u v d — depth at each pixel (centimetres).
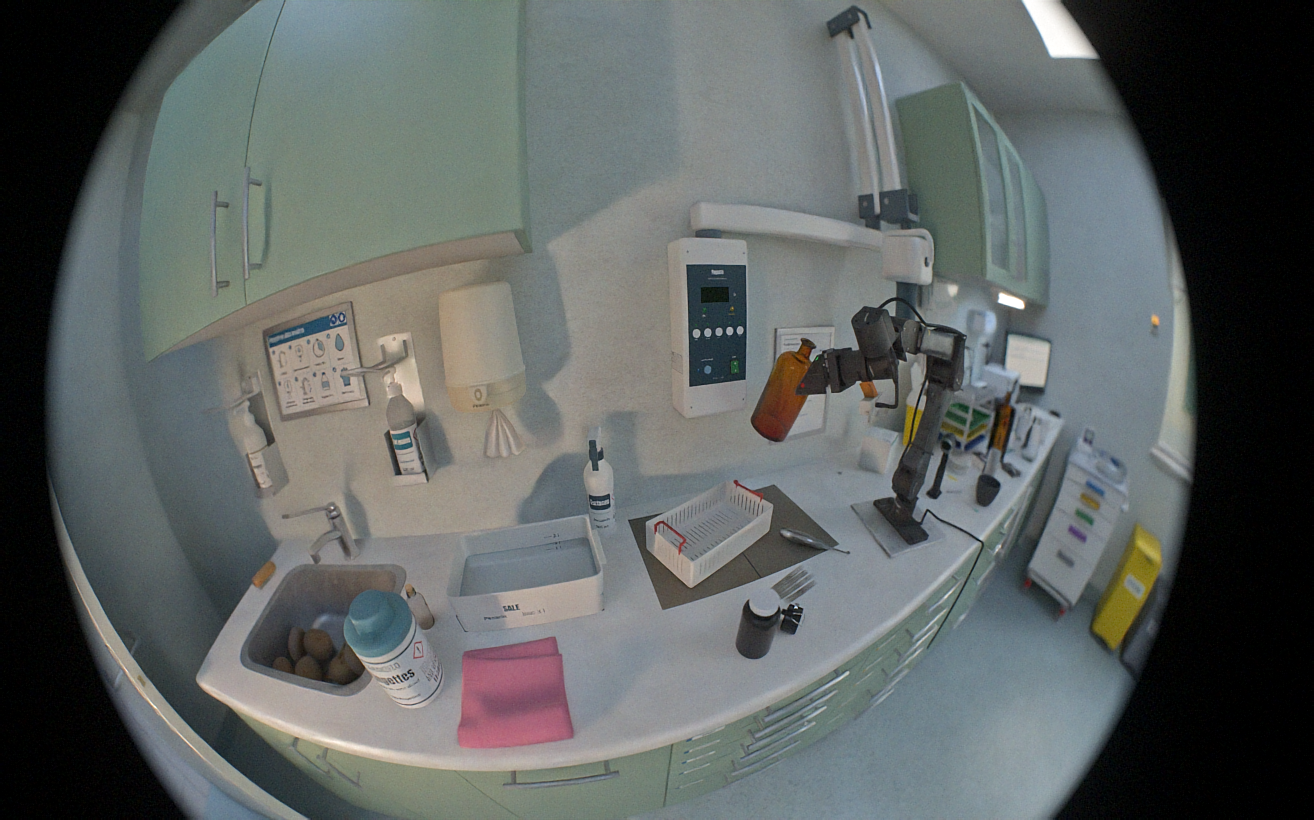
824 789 61.6
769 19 59.5
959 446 92.6
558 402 80.6
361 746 28.4
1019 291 72.8
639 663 49.3
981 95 75.3
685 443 91.1
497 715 37.4
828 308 89.7
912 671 90.1
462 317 55.2
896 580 53.4
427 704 39.3
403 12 24.0
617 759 42.2
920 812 33.6
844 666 51.5
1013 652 64.2
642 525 84.7
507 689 43.4
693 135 68.6
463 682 43.7
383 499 77.1
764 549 71.4
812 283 86.2
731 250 69.3
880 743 68.6
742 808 64.7
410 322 67.7
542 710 38.3
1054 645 46.3
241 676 27.3
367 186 32.4
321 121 26.7
